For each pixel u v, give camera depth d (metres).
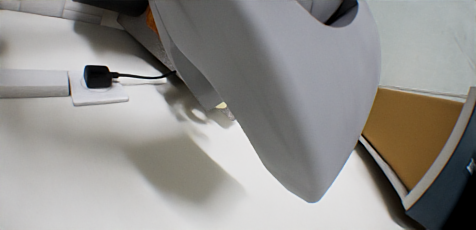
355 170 0.290
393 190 0.213
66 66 0.201
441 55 0.288
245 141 0.258
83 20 0.428
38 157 0.074
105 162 0.114
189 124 0.238
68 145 0.104
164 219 0.091
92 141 0.126
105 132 0.145
